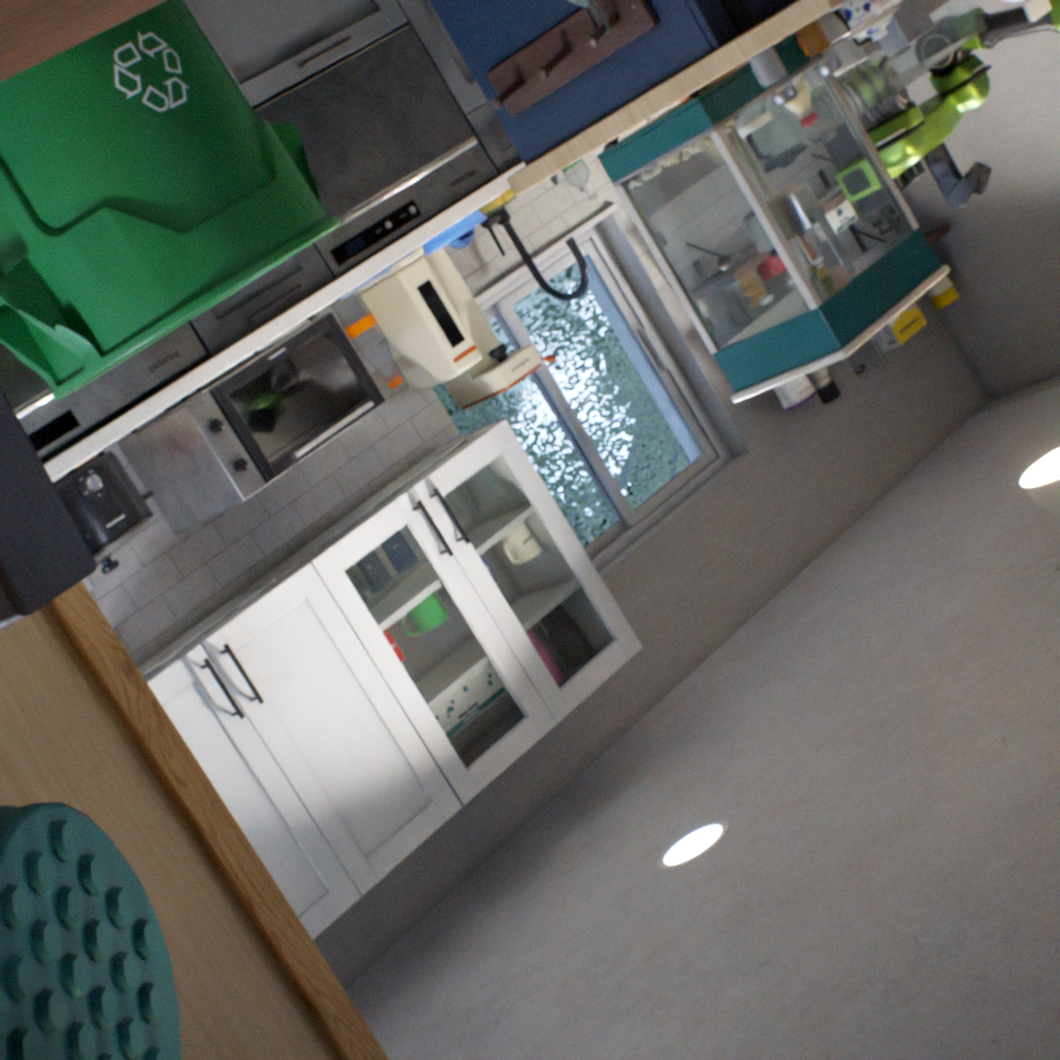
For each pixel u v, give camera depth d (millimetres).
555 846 5528
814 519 6713
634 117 3818
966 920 3796
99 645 2176
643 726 6074
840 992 3821
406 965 5337
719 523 6485
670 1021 4124
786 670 5782
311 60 5173
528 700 5536
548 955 4831
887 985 3741
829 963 3956
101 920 159
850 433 6884
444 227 5308
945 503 6408
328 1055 2246
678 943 4459
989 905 3799
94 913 158
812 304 3861
